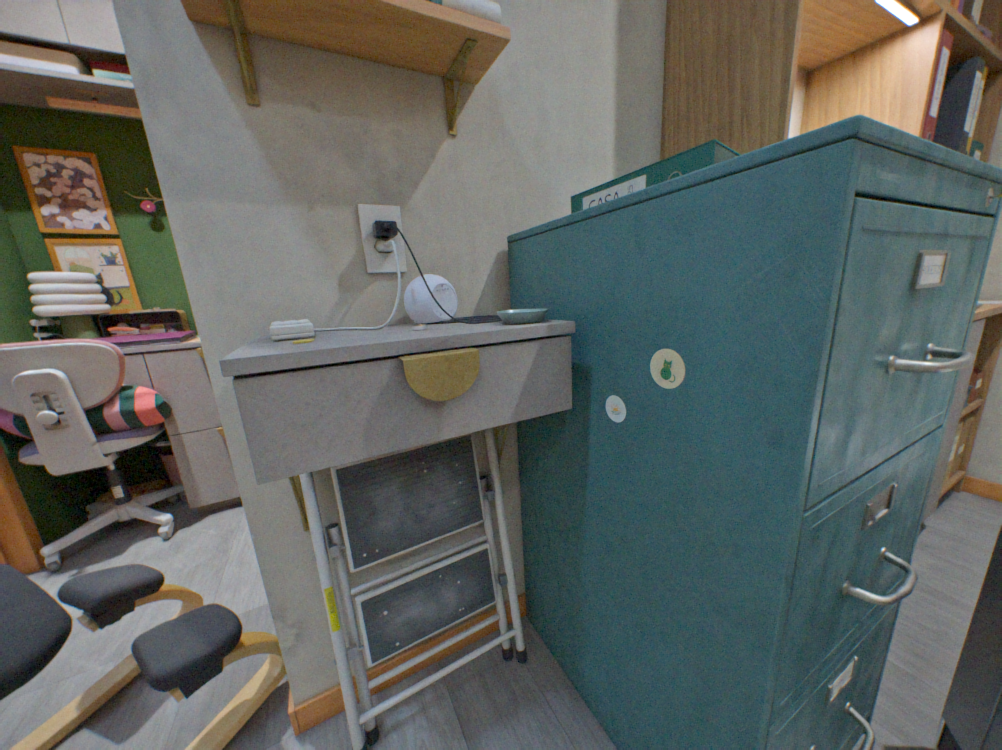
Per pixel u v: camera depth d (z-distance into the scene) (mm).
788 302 339
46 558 1311
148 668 633
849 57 1096
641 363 507
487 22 565
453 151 712
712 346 411
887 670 835
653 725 609
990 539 1215
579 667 801
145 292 1730
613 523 617
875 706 767
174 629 708
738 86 772
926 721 737
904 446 488
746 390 385
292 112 584
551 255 651
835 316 326
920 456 534
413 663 790
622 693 673
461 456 807
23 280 1517
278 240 606
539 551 885
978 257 486
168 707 844
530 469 858
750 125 764
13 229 1506
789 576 385
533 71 757
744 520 410
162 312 1765
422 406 468
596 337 580
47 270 1571
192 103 528
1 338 1362
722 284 390
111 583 835
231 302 592
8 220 1495
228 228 573
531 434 826
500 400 522
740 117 778
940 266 420
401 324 701
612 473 599
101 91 1394
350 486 697
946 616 956
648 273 472
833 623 487
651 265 466
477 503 827
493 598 851
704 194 392
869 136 289
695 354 431
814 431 347
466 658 821
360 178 646
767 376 365
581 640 775
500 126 746
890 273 361
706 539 459
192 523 1569
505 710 799
